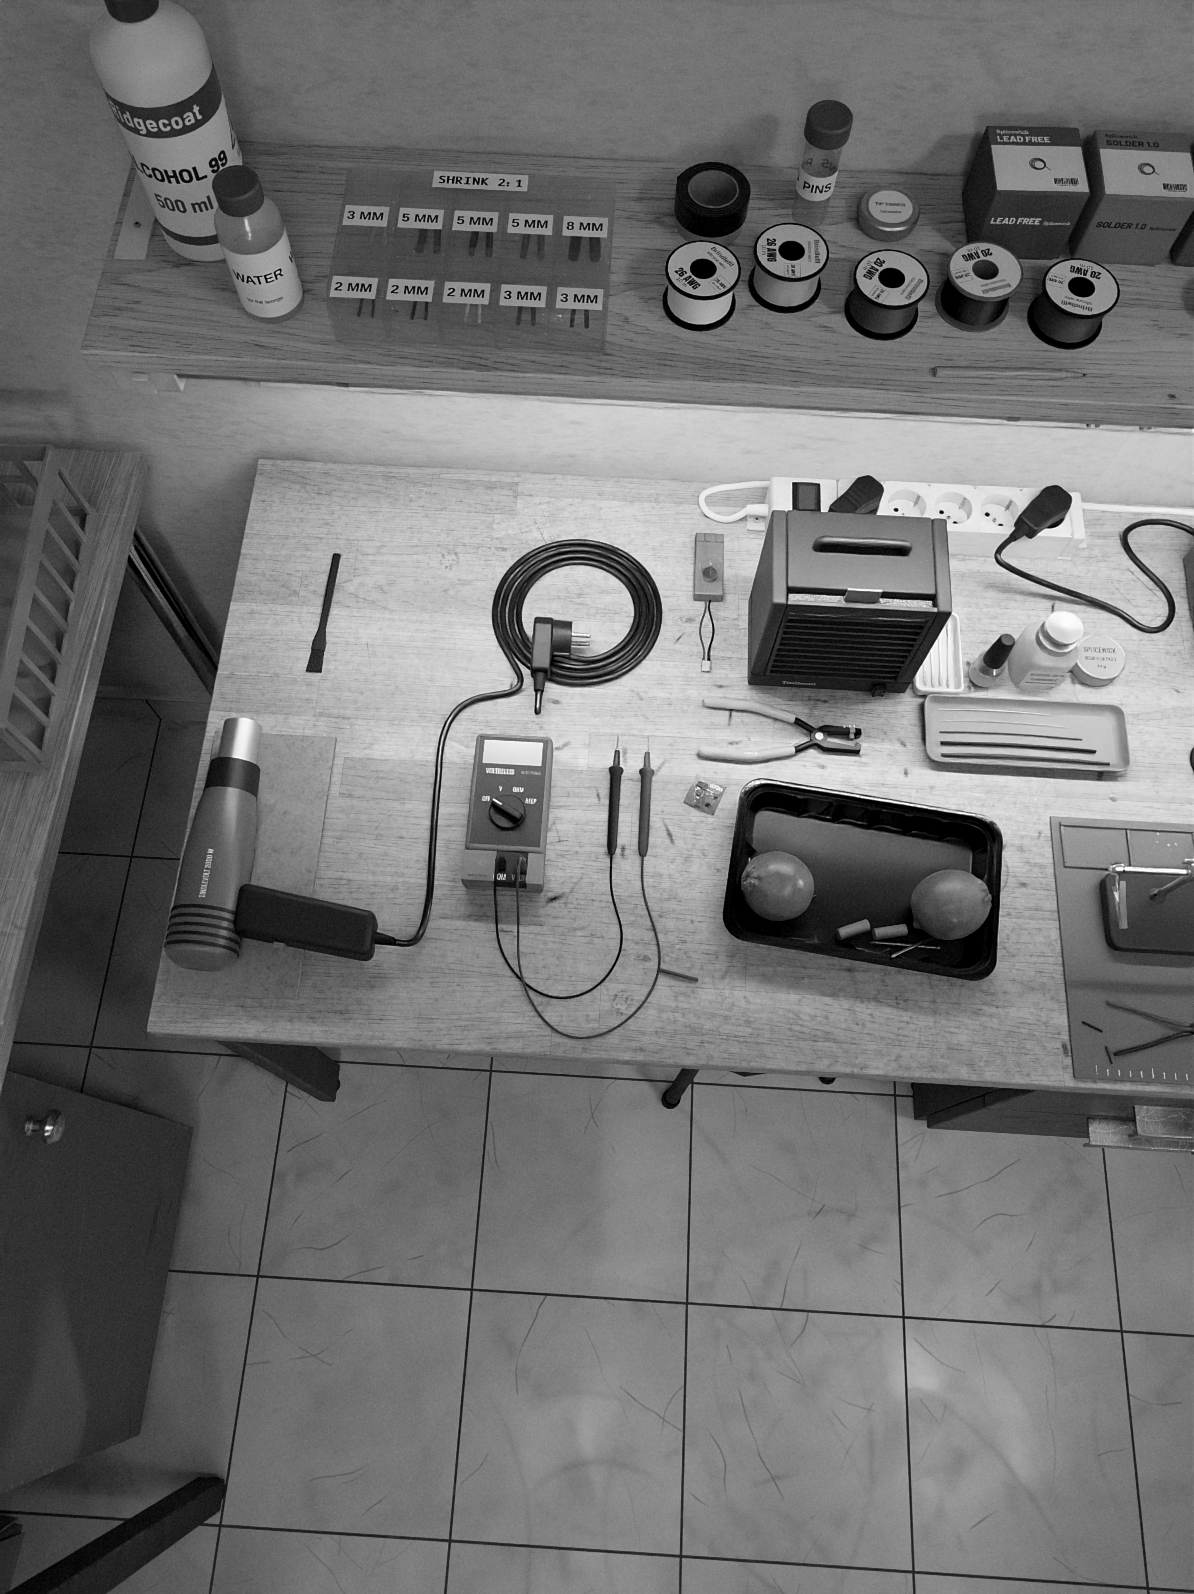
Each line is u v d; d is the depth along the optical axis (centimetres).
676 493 125.8
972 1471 157.0
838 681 114.9
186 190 81.5
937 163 90.8
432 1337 162.5
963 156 90.1
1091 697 117.1
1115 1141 143.0
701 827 111.8
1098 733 115.4
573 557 122.2
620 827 111.7
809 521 105.1
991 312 84.5
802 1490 156.0
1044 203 83.2
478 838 107.6
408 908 108.7
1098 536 124.1
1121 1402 160.1
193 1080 175.2
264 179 90.8
